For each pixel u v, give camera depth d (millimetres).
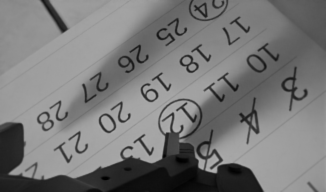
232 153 169
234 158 168
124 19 210
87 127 187
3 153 151
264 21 194
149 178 95
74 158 181
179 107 183
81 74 200
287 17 195
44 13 224
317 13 193
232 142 171
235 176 108
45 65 207
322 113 170
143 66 196
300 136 167
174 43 198
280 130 170
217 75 186
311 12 194
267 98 177
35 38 218
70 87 198
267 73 182
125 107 188
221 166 116
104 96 192
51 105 195
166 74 191
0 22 227
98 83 196
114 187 84
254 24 195
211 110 179
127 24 209
